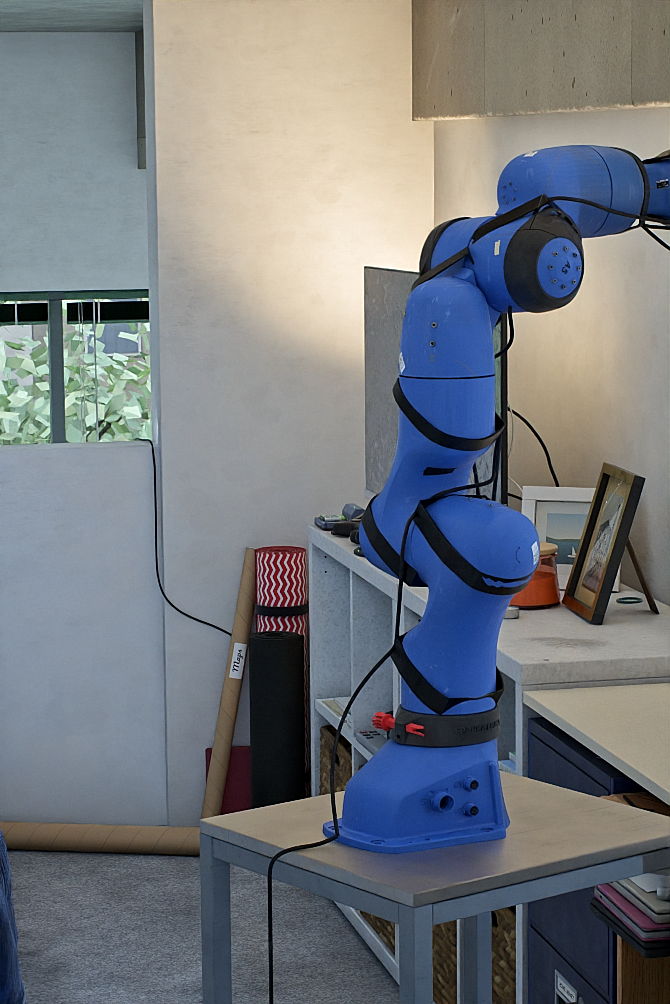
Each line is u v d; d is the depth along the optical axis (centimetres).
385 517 297.9
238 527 589.1
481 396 291.6
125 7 839.4
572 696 384.5
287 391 587.6
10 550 581.3
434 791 292.9
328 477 592.3
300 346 586.9
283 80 578.3
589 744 357.7
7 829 575.0
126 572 587.8
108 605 587.8
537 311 292.8
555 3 478.1
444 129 578.0
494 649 297.1
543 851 289.4
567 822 301.8
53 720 588.4
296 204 582.6
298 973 487.8
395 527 296.7
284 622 579.5
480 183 550.9
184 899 537.2
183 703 591.6
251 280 582.5
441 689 294.7
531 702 384.5
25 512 580.9
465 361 290.0
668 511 443.3
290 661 562.5
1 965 437.9
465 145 561.3
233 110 576.7
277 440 588.5
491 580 287.6
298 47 578.1
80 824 574.6
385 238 588.1
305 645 583.8
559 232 290.4
